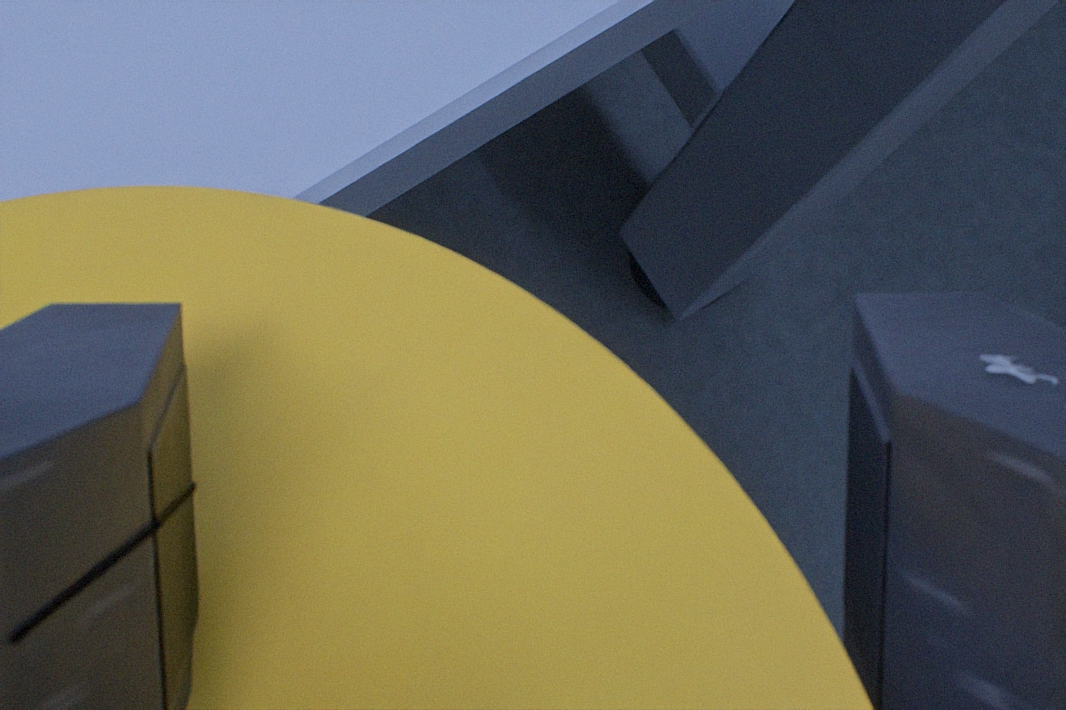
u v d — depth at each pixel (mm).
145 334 160
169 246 184
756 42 835
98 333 160
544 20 249
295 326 176
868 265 1061
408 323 172
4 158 240
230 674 168
